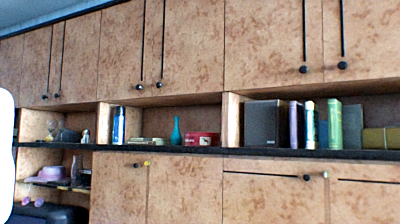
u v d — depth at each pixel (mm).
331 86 1347
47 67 2321
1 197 1011
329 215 1207
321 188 1233
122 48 1920
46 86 2301
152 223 1649
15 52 2591
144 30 1837
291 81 1345
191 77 1623
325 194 1223
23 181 2360
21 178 2449
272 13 1426
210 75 1563
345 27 1255
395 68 1148
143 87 1792
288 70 1357
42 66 2358
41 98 2317
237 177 1425
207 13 1616
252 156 1420
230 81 1500
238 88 1474
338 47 1260
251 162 1398
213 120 1990
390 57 1160
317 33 1310
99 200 1876
